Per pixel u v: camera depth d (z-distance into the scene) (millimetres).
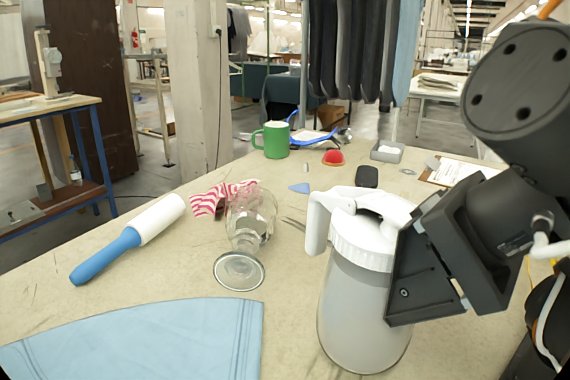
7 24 2720
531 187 156
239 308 372
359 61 1207
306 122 3753
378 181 736
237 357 308
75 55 2096
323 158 846
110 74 2373
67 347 302
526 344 297
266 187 699
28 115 1349
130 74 6876
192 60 2113
